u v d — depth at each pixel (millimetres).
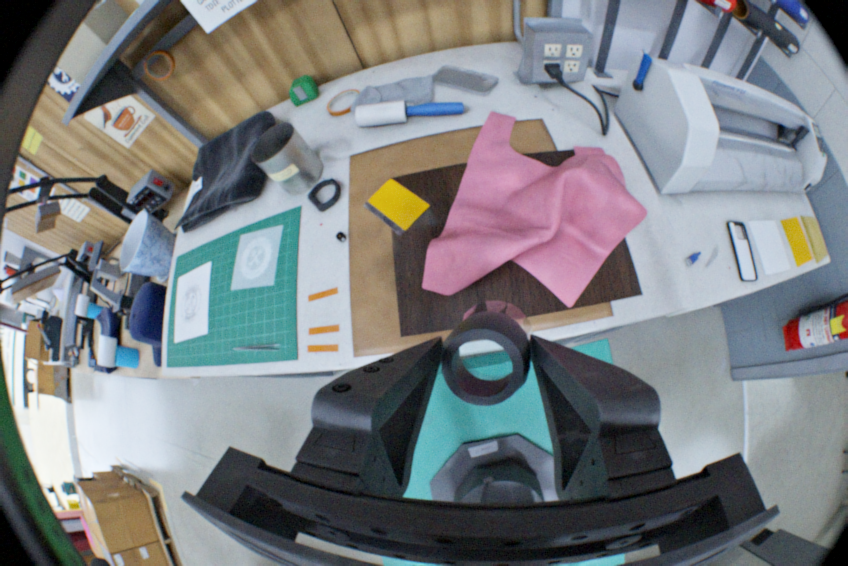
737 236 426
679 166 391
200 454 1412
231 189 504
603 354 397
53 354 797
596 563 298
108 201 645
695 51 458
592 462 61
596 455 59
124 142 545
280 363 456
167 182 709
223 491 53
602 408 60
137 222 640
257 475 60
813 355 387
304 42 518
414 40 576
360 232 486
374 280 458
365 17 487
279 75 596
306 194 537
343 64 617
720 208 451
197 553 1211
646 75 373
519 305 404
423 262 449
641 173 415
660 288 365
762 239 401
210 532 1249
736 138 376
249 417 1406
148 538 1061
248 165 522
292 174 481
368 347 433
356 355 433
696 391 988
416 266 449
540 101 493
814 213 340
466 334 118
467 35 568
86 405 1974
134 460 1541
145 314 590
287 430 1345
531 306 401
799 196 369
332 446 68
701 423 936
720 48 388
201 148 618
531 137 473
